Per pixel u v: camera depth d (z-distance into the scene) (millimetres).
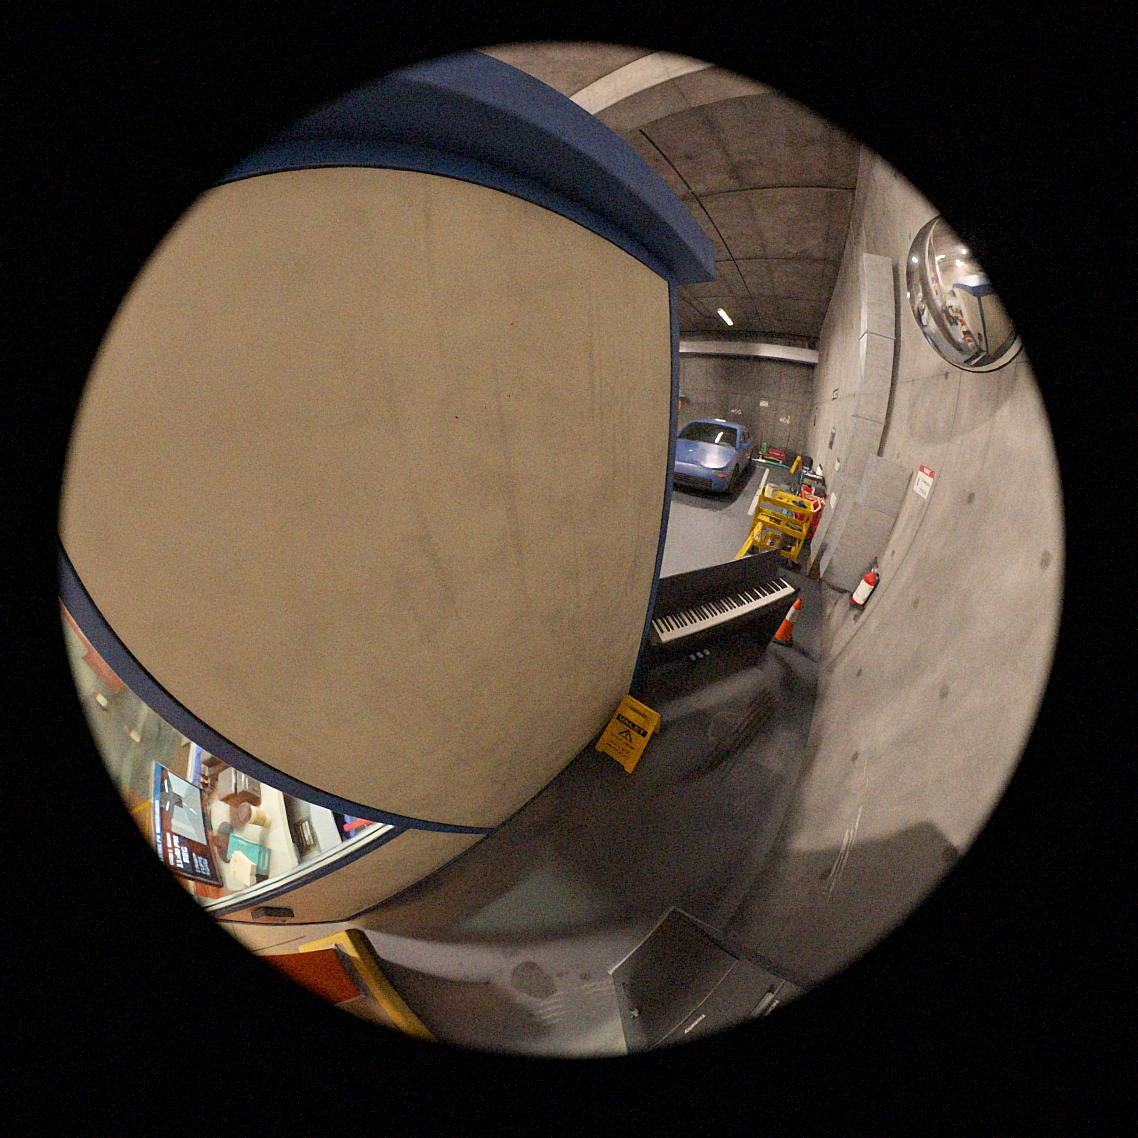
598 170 145
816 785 713
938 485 499
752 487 5289
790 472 6539
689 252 357
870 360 961
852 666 1034
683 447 5068
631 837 933
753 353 7137
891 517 982
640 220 268
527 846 926
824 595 2139
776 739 1211
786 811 785
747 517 3997
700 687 1714
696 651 1934
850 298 1486
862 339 972
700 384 10649
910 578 689
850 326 1776
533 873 787
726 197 1226
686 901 541
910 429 755
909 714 377
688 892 584
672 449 774
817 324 4275
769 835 710
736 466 4645
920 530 655
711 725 1442
